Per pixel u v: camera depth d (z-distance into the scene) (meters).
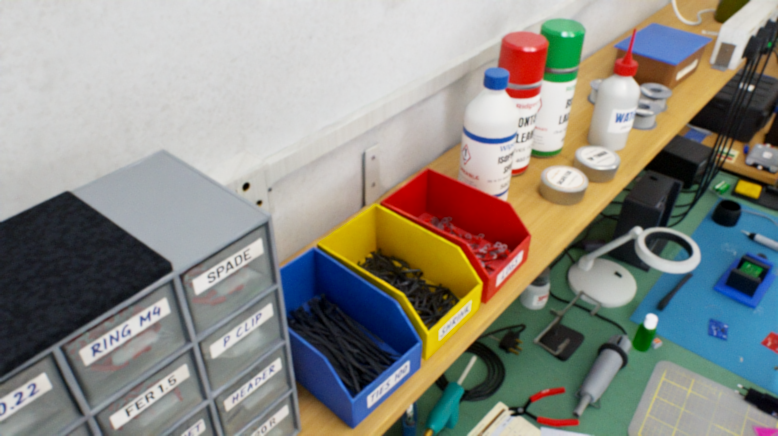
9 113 0.461
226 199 0.440
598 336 1.283
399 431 1.104
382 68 0.781
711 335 1.282
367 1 0.710
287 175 0.726
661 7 1.536
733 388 1.181
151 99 0.547
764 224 1.580
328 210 0.817
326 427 0.589
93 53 0.491
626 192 1.693
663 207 1.352
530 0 1.005
